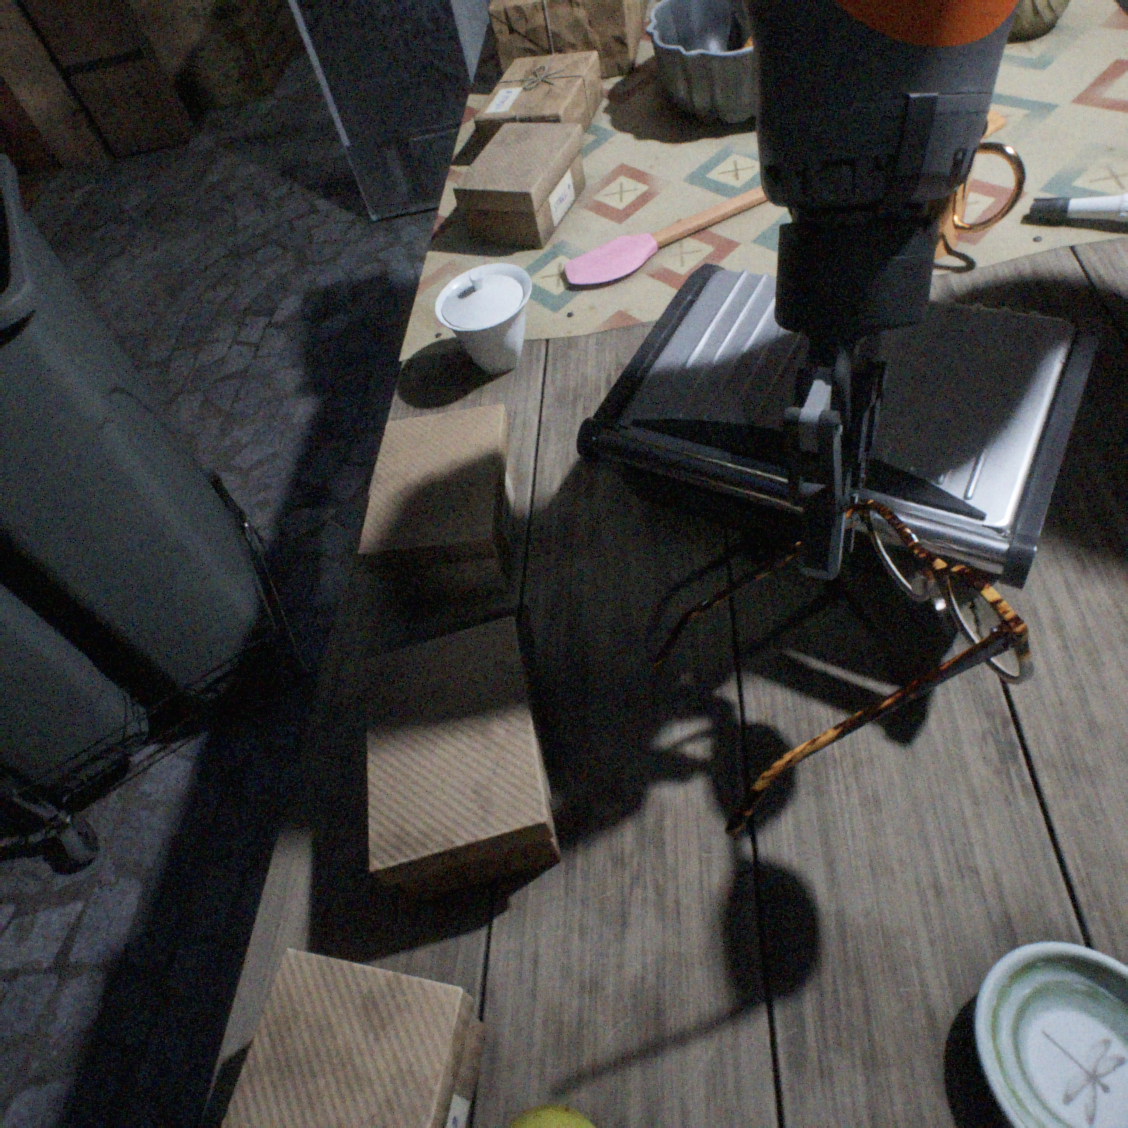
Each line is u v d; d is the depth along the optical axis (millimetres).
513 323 759
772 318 620
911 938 440
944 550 463
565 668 590
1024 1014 402
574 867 502
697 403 583
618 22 1105
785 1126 405
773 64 354
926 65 324
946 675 336
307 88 3614
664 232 876
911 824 475
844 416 399
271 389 2281
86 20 3185
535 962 475
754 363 594
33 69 3379
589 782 533
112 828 1532
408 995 411
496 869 496
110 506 1165
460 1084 422
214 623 1393
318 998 420
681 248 872
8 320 944
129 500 1177
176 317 2645
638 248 865
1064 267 724
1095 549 554
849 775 499
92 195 3415
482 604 643
